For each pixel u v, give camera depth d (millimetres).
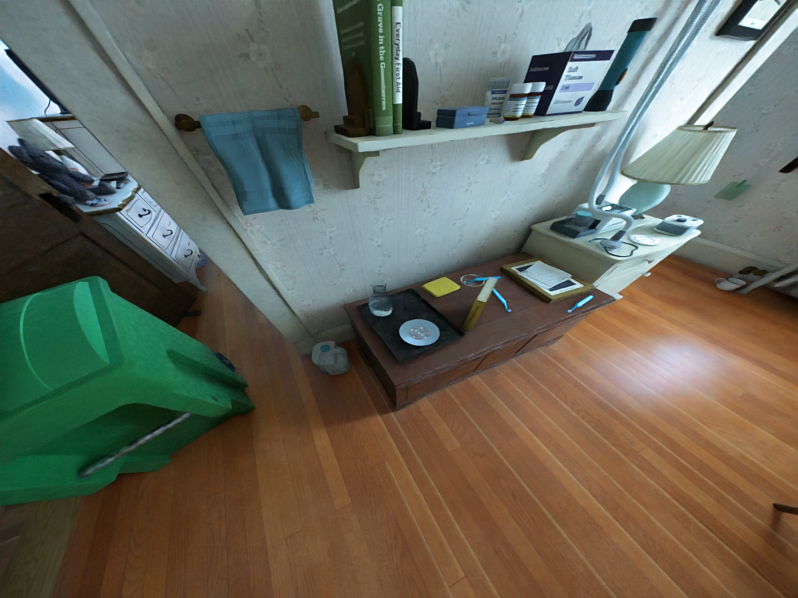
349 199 700
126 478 923
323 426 1036
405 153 656
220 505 853
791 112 1257
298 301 965
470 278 1048
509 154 792
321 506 840
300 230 718
